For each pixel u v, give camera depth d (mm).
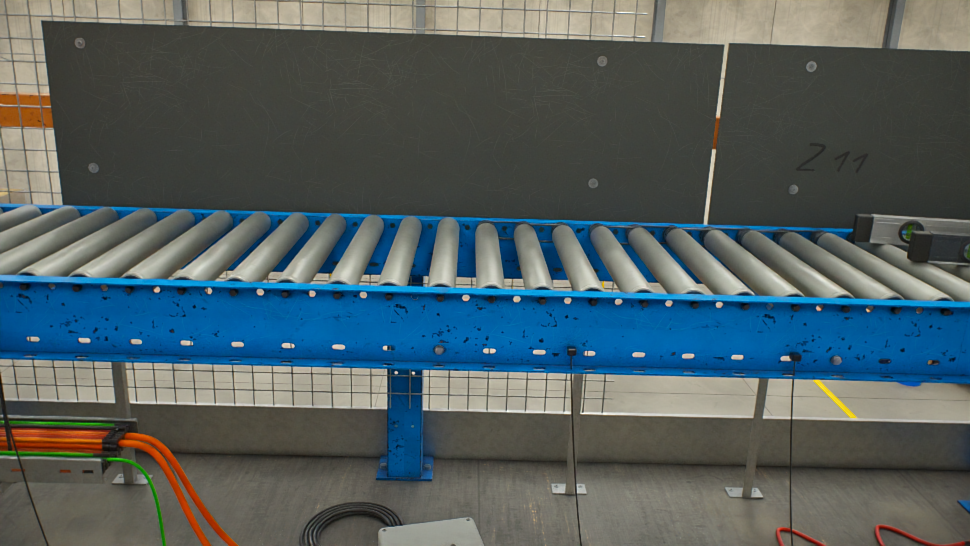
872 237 1658
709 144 1798
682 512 1996
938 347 1336
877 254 1651
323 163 1798
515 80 1748
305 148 1788
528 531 1897
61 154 1779
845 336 1327
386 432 2185
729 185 1827
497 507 1990
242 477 2083
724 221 1851
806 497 2083
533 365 1331
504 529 1902
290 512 1939
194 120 1766
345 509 1936
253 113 1764
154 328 1305
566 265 1477
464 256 1800
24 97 1870
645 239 1633
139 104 1753
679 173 1816
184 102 1755
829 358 1339
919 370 1347
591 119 1775
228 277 1292
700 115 1778
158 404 2151
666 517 1973
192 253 1502
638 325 1316
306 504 1974
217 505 1957
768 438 2208
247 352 1320
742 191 1831
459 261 1803
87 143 1775
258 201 1821
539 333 1318
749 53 1741
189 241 1509
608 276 1818
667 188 1825
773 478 2169
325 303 1297
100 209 1720
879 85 1762
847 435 2209
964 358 1342
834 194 1833
